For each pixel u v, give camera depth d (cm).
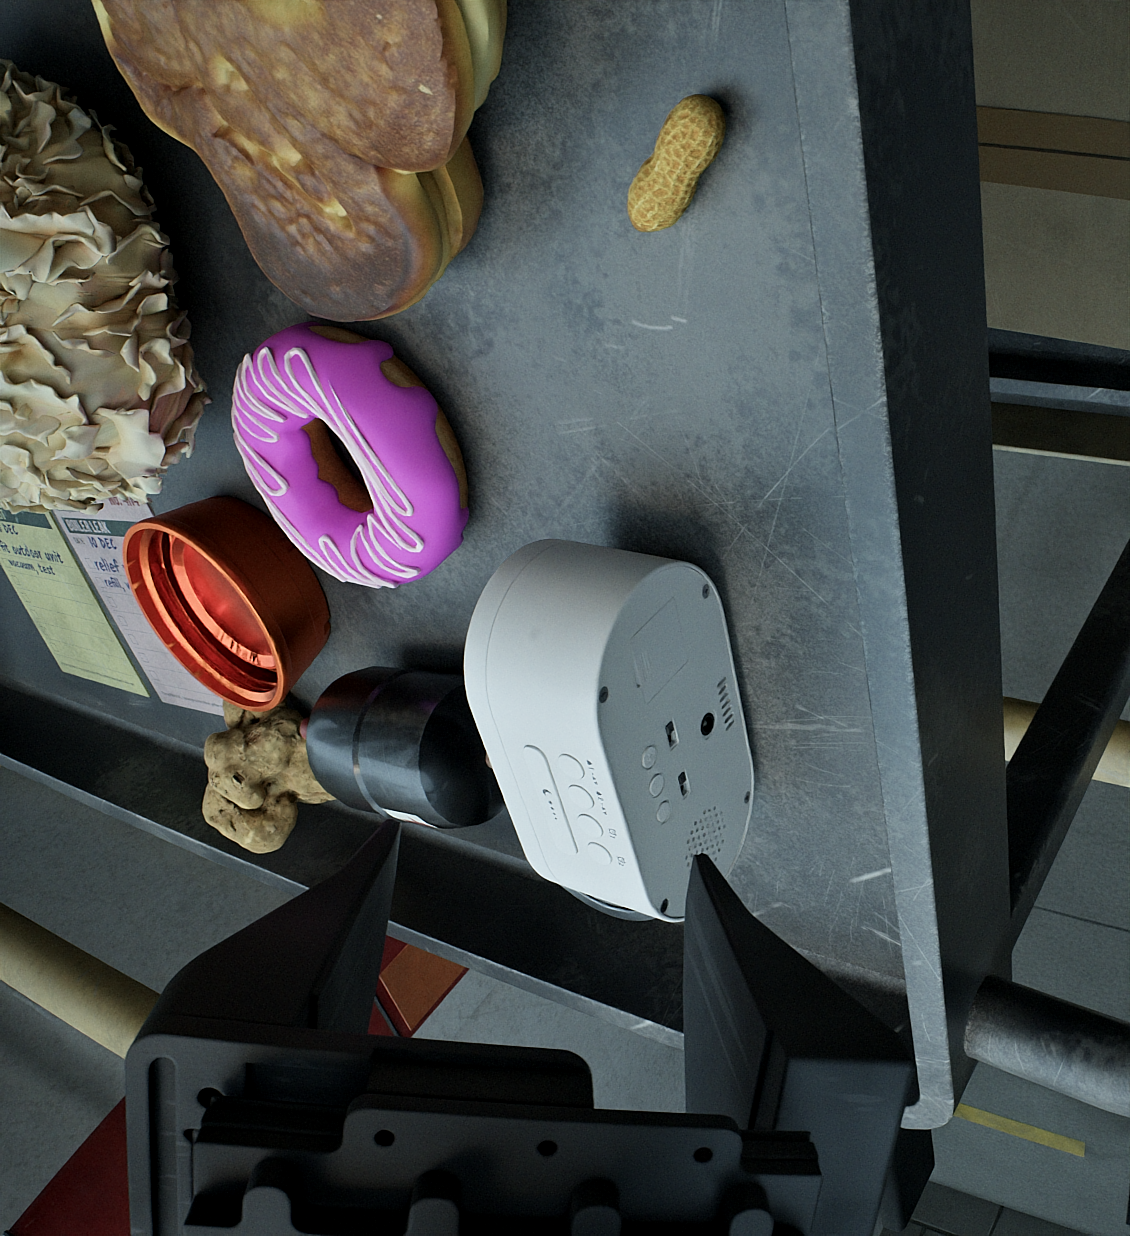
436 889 55.9
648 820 37.4
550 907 54.4
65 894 112.7
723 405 34.6
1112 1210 332.3
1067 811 55.7
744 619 39.7
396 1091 13.9
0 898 112.7
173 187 38.7
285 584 47.5
